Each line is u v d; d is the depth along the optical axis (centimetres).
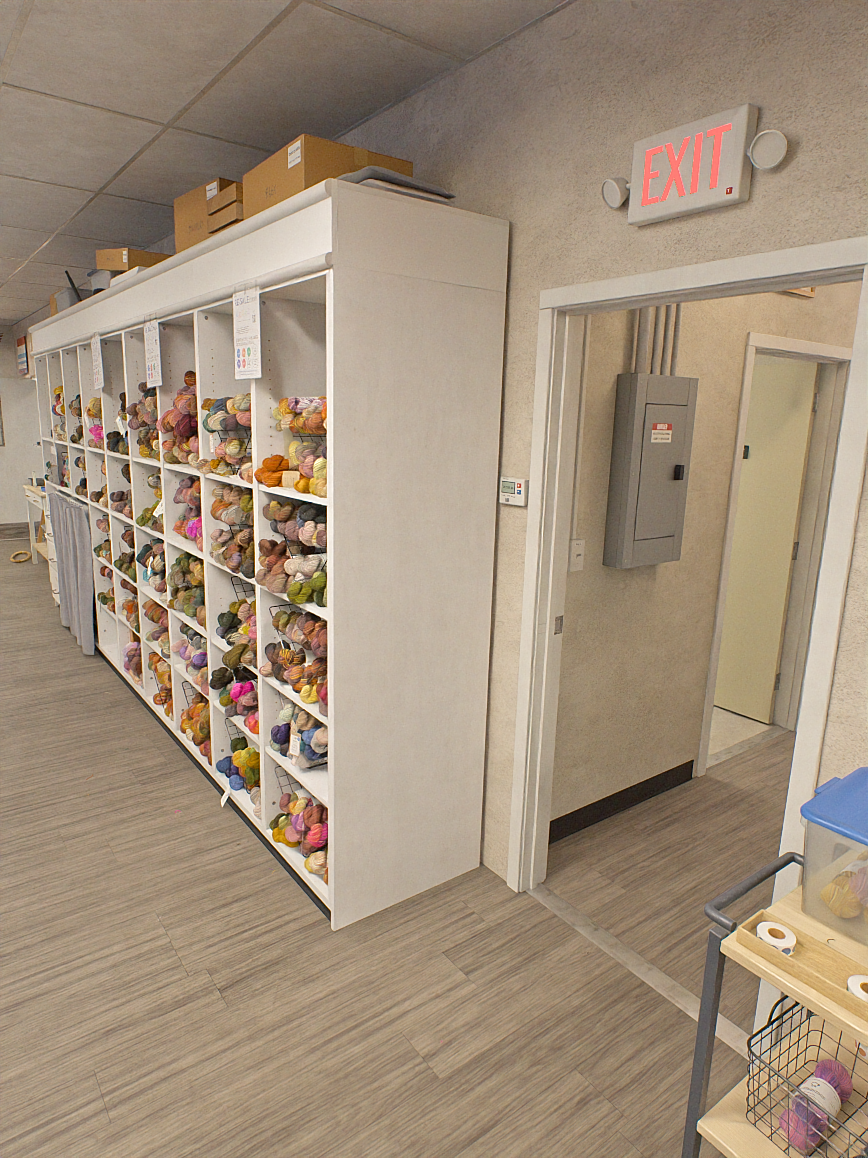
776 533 399.7
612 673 298.7
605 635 291.3
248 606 293.1
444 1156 168.9
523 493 237.5
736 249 173.3
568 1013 210.6
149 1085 184.7
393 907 254.0
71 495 565.0
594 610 284.2
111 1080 185.8
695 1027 206.9
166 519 344.0
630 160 194.3
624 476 268.6
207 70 251.1
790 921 132.7
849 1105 139.6
